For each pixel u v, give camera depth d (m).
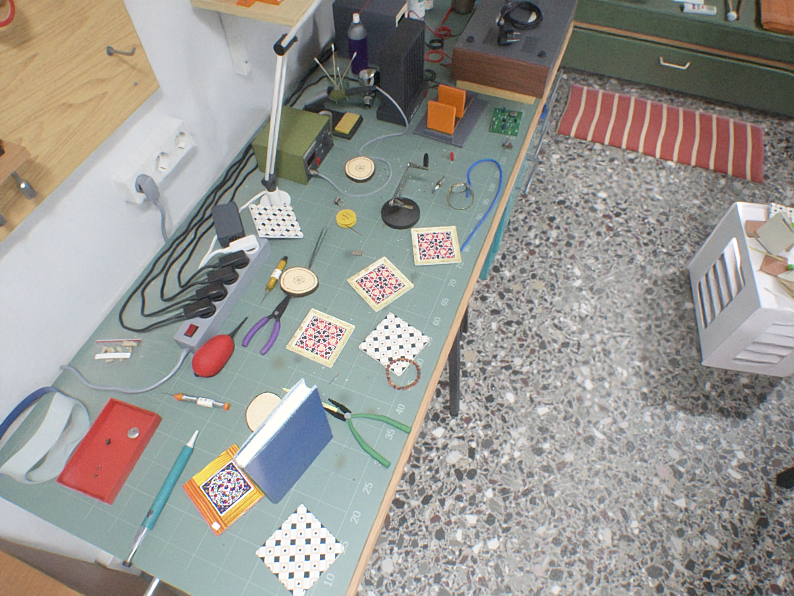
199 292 1.047
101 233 1.032
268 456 0.737
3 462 0.922
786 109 2.704
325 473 0.905
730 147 2.638
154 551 0.840
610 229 2.363
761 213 1.882
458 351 1.595
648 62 2.786
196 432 0.936
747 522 1.682
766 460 1.790
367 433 0.943
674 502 1.721
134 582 1.319
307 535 0.841
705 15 2.564
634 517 1.698
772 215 1.850
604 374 1.976
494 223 1.209
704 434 1.844
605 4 2.651
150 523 0.848
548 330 2.084
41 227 0.902
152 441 0.940
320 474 0.904
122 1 0.879
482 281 2.218
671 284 2.195
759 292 1.696
